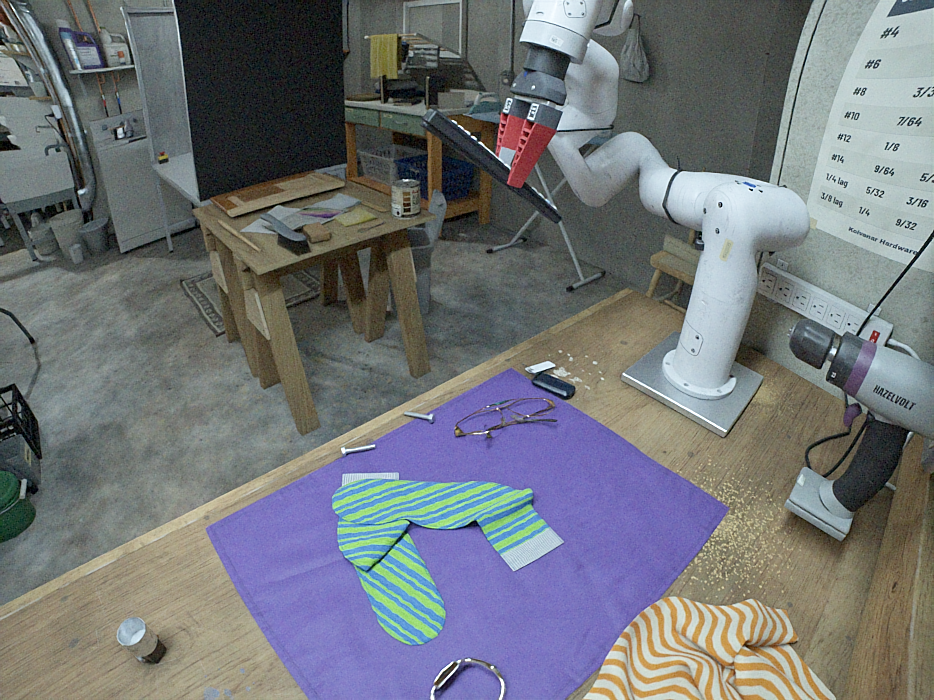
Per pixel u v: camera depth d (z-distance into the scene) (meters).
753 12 1.794
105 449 1.774
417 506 0.565
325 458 0.626
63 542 1.383
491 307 2.750
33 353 2.328
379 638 0.431
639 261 2.952
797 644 0.397
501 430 0.674
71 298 2.883
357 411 2.047
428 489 0.586
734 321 0.644
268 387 2.154
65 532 1.417
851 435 0.649
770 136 2.006
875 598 0.409
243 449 1.843
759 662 0.359
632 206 2.836
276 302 1.728
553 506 0.569
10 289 3.039
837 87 0.584
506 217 3.681
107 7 3.024
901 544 0.428
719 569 0.484
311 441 1.898
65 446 1.761
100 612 0.412
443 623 0.446
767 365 0.805
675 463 0.623
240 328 2.110
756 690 0.344
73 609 0.410
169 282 3.017
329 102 2.319
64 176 3.393
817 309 0.724
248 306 1.795
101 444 1.794
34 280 3.162
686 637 0.410
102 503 1.546
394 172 3.763
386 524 0.536
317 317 2.643
